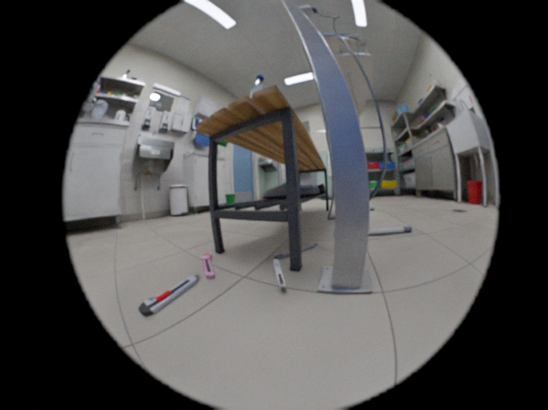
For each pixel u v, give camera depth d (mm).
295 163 295
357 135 185
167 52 648
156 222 900
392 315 100
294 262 302
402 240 342
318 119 3129
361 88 601
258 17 598
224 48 1108
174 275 237
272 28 847
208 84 1765
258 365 67
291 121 290
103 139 284
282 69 1843
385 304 130
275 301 198
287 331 127
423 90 883
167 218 1148
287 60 1598
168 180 1383
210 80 1779
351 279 198
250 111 298
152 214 1142
